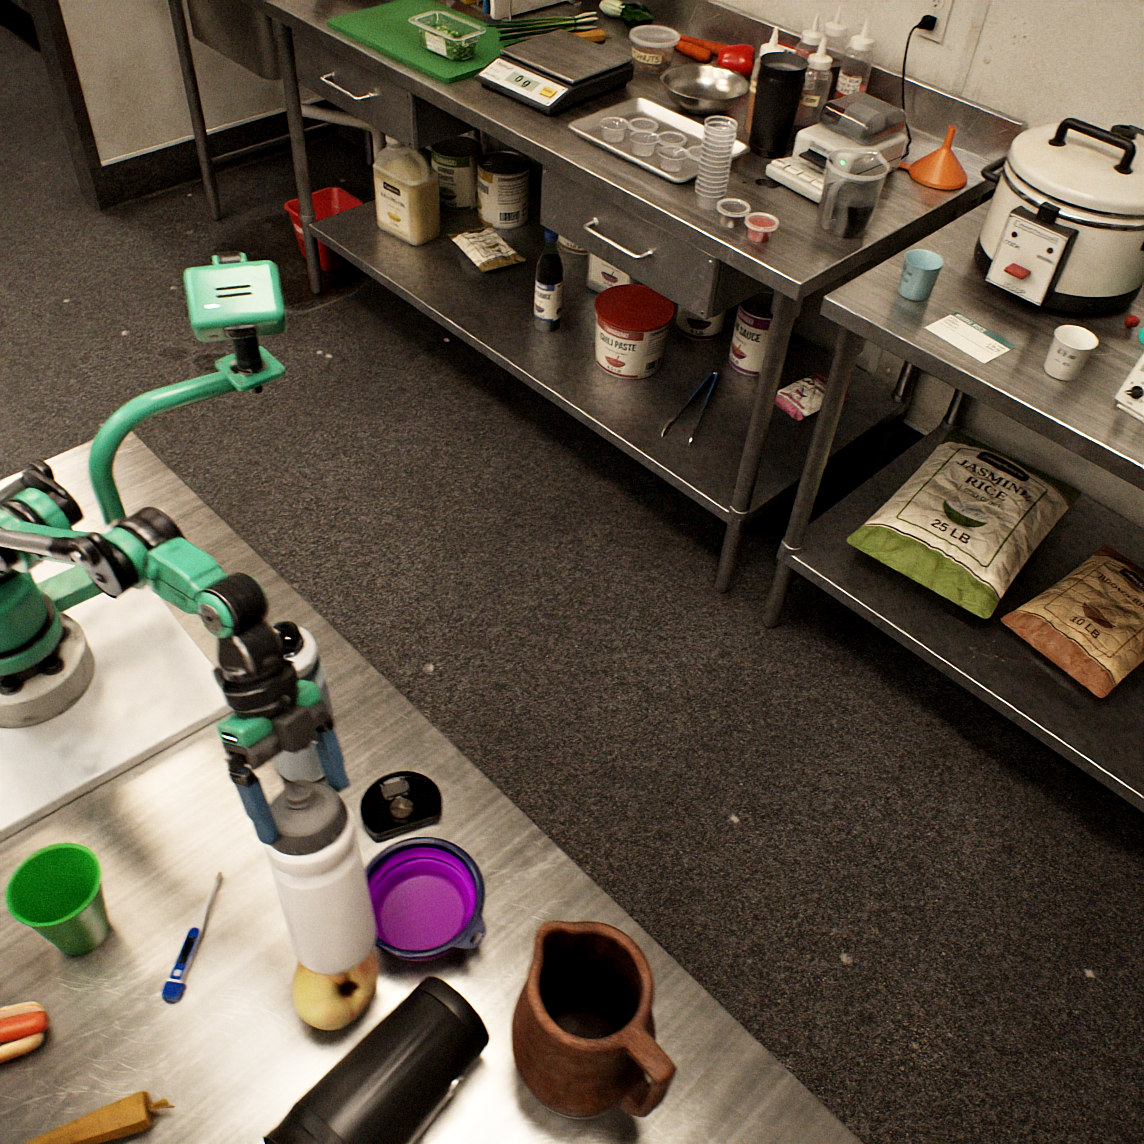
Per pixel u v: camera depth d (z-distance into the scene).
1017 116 2.299
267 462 2.871
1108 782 2.013
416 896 1.125
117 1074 0.989
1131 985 1.983
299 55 2.816
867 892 2.089
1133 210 1.763
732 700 2.399
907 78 2.408
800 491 2.251
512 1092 0.997
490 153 3.264
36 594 1.180
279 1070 0.999
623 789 2.223
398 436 2.976
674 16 2.788
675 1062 1.024
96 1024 1.019
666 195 2.162
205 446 2.902
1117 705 2.118
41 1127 0.954
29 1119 0.958
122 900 1.107
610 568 2.666
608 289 2.782
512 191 3.209
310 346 3.249
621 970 0.962
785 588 2.449
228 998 1.043
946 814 2.222
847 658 2.503
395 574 2.612
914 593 2.304
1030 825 2.214
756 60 2.671
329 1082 0.914
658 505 2.837
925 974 1.978
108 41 3.453
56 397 3.013
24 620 1.166
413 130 2.613
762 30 2.618
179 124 3.774
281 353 3.216
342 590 2.566
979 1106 1.820
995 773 2.300
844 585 2.309
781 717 2.374
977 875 2.127
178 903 1.108
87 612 1.349
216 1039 1.016
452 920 1.109
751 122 2.293
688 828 2.167
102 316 3.299
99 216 3.714
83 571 1.280
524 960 1.086
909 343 1.844
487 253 3.098
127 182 3.747
